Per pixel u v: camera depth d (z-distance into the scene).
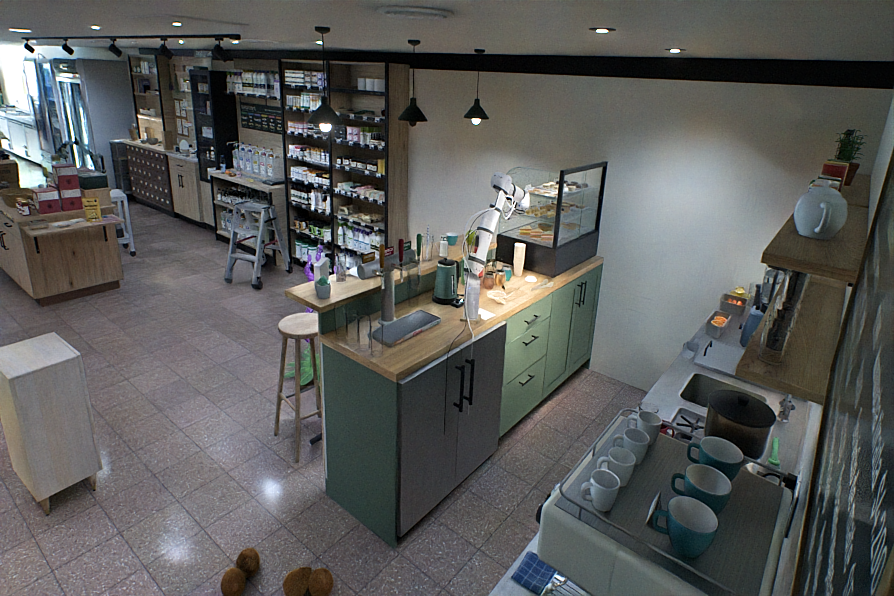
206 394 4.045
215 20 2.921
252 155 7.495
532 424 3.921
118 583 2.540
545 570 1.523
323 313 2.808
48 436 2.795
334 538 2.858
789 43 2.413
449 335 2.912
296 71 6.030
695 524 1.052
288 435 3.644
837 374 1.125
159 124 9.177
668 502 1.038
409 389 2.575
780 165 3.500
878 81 3.095
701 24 1.940
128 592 2.500
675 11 1.669
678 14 1.729
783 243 1.544
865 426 0.507
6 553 2.658
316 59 6.208
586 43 3.039
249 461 3.381
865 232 1.736
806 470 1.397
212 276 6.331
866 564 0.339
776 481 1.948
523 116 4.637
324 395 2.941
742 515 1.120
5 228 5.389
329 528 2.919
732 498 1.166
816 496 0.838
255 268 5.974
